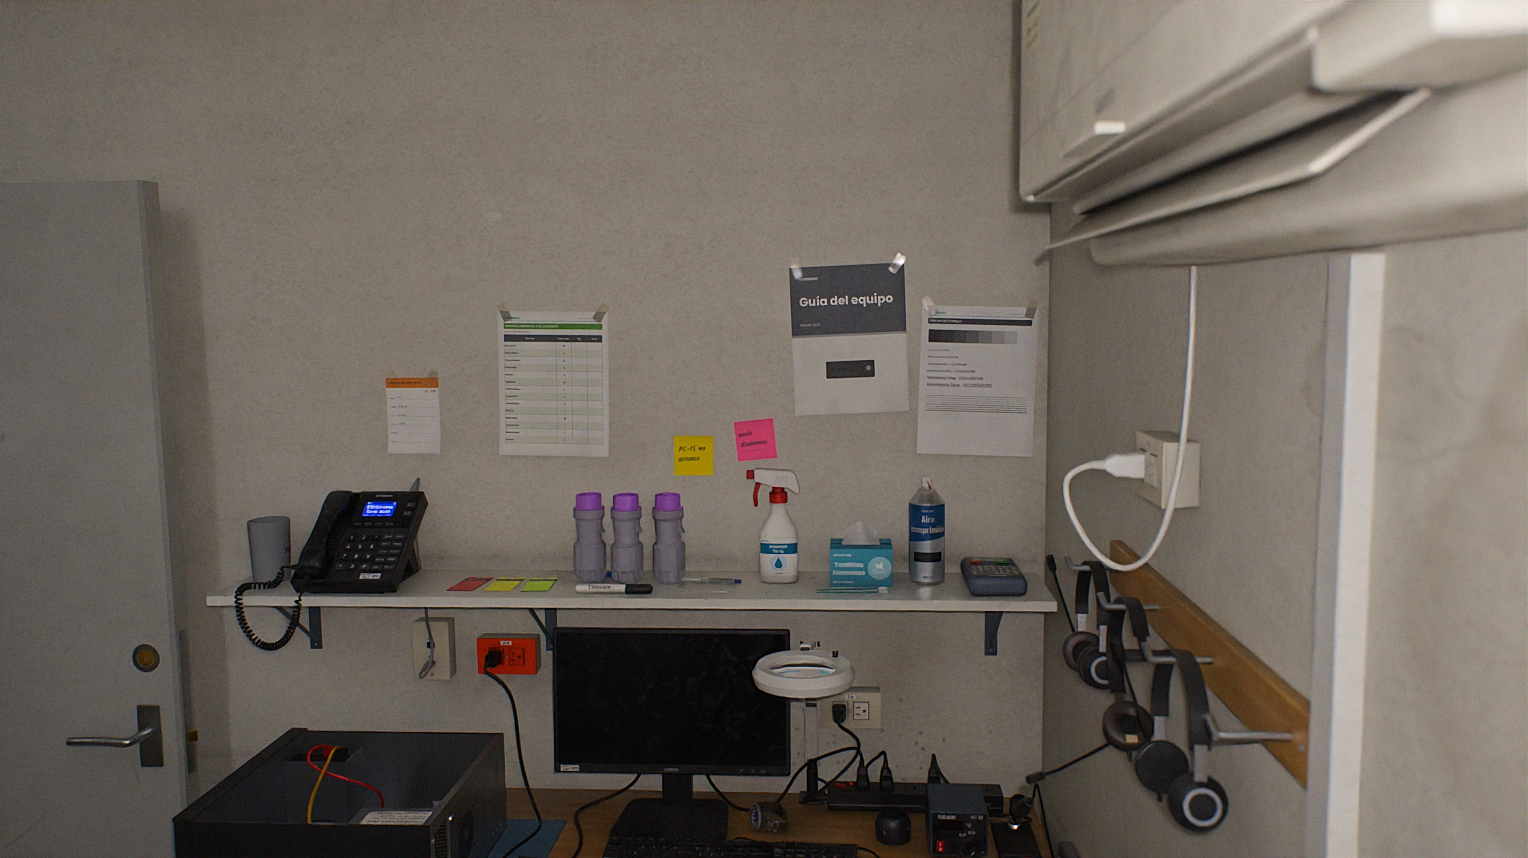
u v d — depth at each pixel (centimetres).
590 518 205.6
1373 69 41.2
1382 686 79.7
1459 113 45.4
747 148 210.4
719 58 209.0
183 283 220.9
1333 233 63.3
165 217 219.7
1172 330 130.2
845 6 206.3
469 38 211.8
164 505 208.9
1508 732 64.7
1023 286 209.6
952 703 219.3
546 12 210.3
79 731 215.9
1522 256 63.1
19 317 207.9
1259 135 62.6
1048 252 208.6
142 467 208.6
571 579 211.1
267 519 215.4
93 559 211.7
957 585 203.2
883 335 212.4
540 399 218.4
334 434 222.2
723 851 194.3
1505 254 64.7
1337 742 82.9
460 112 213.5
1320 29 44.2
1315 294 90.7
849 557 202.2
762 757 206.5
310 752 200.6
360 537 206.3
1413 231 62.6
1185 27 57.0
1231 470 110.5
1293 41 46.9
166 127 217.8
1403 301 76.5
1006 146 207.0
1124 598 132.1
